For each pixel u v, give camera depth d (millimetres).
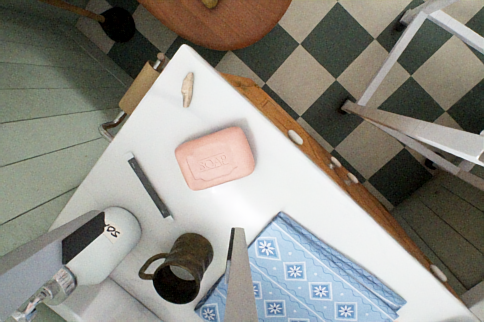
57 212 461
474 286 636
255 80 1086
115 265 326
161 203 362
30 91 638
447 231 824
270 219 353
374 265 351
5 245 369
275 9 603
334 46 1015
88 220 133
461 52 964
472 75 978
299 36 1023
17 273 92
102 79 952
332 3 980
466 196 860
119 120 486
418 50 981
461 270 704
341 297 356
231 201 354
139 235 377
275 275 363
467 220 796
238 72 1087
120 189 372
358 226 340
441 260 772
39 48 807
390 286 355
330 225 344
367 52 1005
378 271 352
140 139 349
